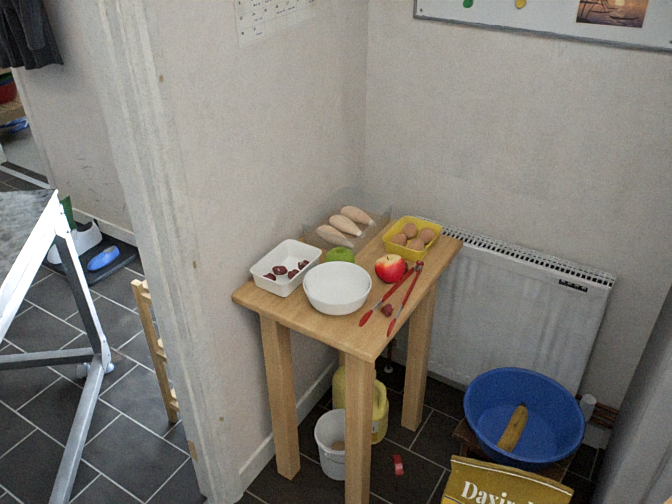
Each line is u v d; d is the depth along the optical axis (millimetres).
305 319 1320
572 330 1627
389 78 1649
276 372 1546
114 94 1006
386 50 1610
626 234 1501
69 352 2141
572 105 1413
